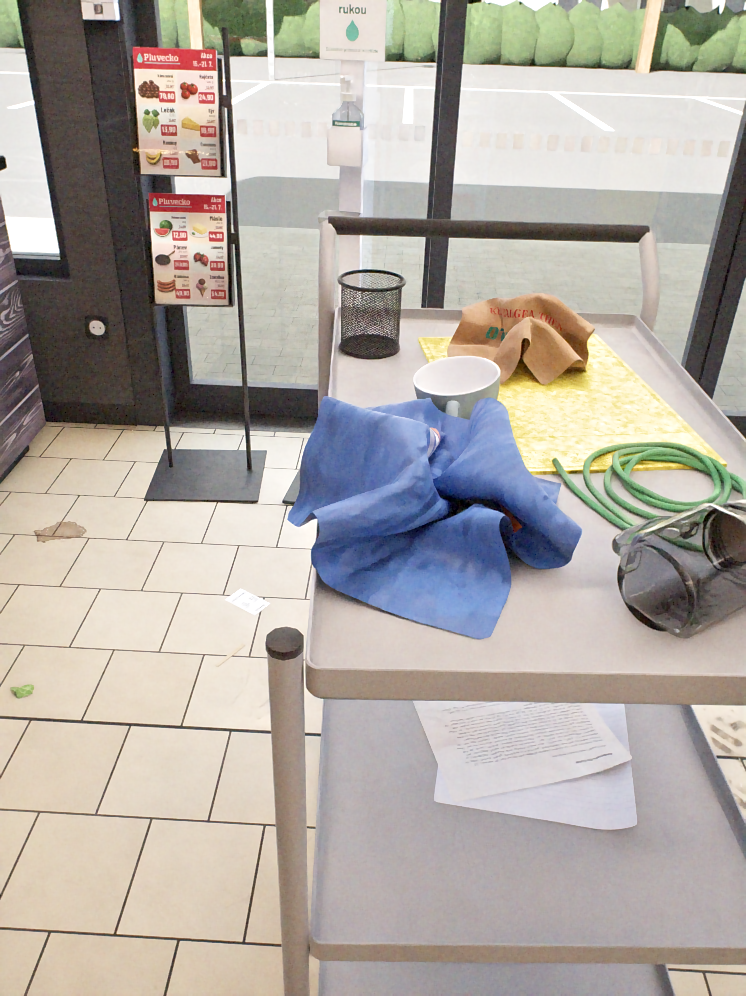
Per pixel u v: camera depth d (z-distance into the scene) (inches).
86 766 62.50
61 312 103.86
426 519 26.61
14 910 52.57
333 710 38.98
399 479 25.34
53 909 52.71
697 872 32.20
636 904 30.98
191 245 86.35
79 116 91.65
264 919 52.54
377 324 44.71
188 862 55.83
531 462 33.11
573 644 23.98
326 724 38.13
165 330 107.71
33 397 99.28
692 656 23.68
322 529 24.07
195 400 114.70
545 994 40.65
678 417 37.17
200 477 99.75
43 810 59.04
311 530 91.08
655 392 39.52
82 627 76.12
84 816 58.71
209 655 73.38
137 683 70.15
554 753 37.03
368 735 37.72
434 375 36.48
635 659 23.51
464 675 21.85
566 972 41.61
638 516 30.13
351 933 29.70
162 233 85.86
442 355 42.87
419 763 36.42
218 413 115.51
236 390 113.60
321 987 40.52
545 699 22.34
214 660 72.85
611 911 30.71
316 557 25.31
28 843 56.72
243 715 67.38
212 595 80.72
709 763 36.63
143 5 89.78
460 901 30.88
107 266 100.47
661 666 23.29
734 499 31.38
